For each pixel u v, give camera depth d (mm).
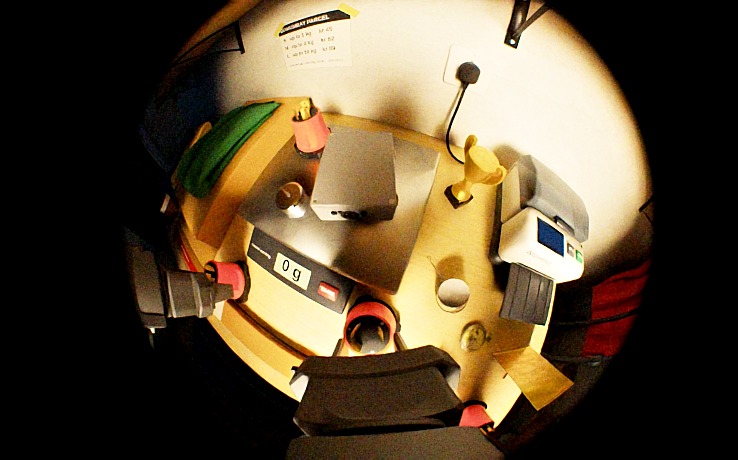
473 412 107
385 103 321
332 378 66
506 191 245
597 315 233
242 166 237
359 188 175
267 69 264
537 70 114
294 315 198
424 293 223
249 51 186
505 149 293
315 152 250
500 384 146
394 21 143
